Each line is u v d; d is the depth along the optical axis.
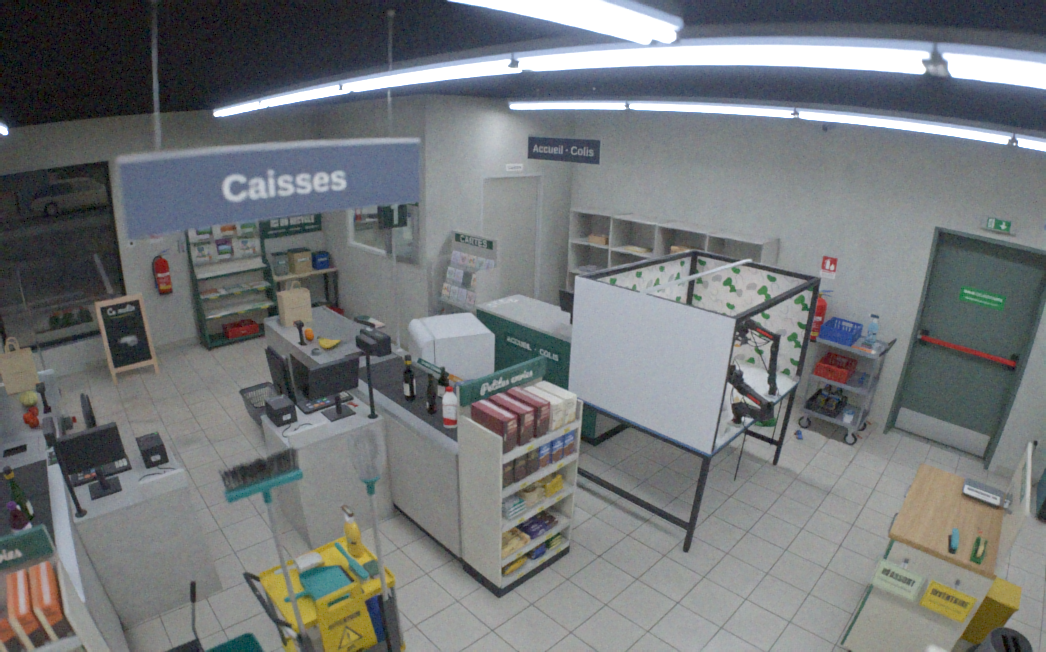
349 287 7.235
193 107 5.205
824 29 1.307
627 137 6.233
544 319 4.996
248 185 1.391
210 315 6.323
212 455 4.256
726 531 3.621
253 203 1.415
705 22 1.527
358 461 1.919
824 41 1.300
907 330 4.506
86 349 5.586
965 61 1.065
